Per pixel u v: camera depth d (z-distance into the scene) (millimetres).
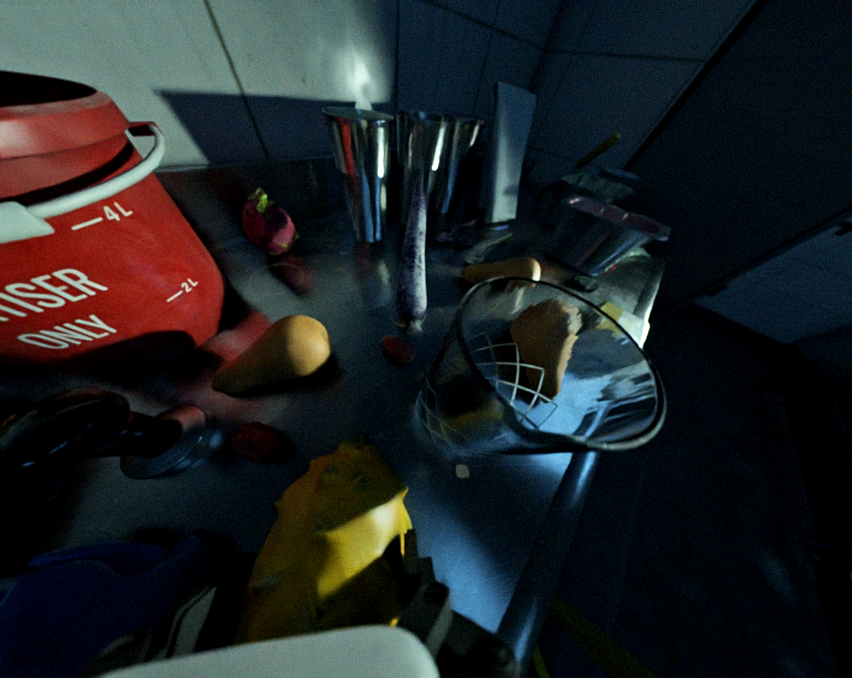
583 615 694
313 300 285
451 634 59
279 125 315
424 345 256
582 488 175
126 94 221
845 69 356
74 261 127
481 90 516
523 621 128
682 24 426
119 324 160
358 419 195
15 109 97
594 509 877
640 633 683
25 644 86
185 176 276
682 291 631
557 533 155
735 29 407
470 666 51
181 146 267
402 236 420
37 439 98
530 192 692
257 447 154
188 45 227
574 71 556
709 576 785
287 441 178
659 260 463
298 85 301
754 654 679
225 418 184
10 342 132
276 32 259
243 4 233
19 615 88
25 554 127
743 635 702
